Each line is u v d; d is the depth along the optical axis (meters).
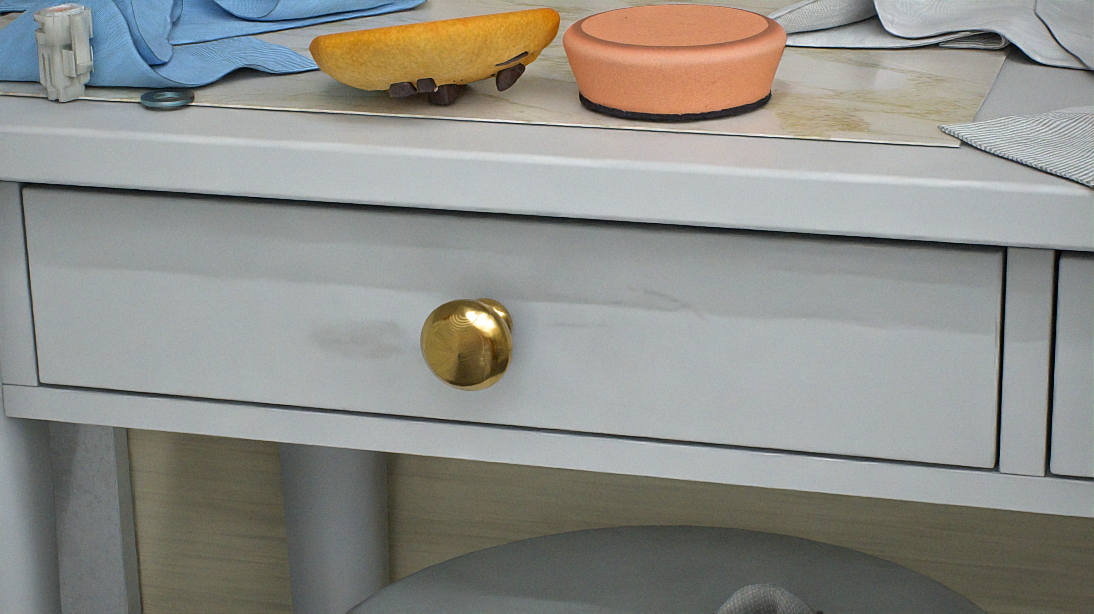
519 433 0.955
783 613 1.091
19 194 0.984
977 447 0.902
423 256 0.940
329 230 0.948
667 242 0.911
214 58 0.990
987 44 0.996
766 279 0.905
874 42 1.004
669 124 0.903
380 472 1.459
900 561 1.429
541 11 0.925
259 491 1.535
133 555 1.563
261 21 1.063
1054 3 1.038
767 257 0.902
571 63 0.921
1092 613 1.406
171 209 0.964
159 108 0.947
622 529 1.286
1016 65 0.979
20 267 0.994
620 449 0.945
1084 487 0.897
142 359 0.989
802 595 1.213
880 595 1.209
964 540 1.414
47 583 1.068
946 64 0.977
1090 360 0.880
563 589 1.226
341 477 1.427
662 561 1.252
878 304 0.896
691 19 0.934
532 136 0.898
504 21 0.907
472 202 0.886
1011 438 0.899
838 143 0.880
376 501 1.457
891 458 0.913
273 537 1.542
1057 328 0.880
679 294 0.916
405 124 0.917
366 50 0.900
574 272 0.925
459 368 0.915
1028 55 0.977
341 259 0.950
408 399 0.961
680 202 0.864
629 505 1.466
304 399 0.974
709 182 0.859
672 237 0.910
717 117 0.911
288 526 1.448
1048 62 0.975
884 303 0.895
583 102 0.926
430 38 0.894
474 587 1.228
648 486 1.459
